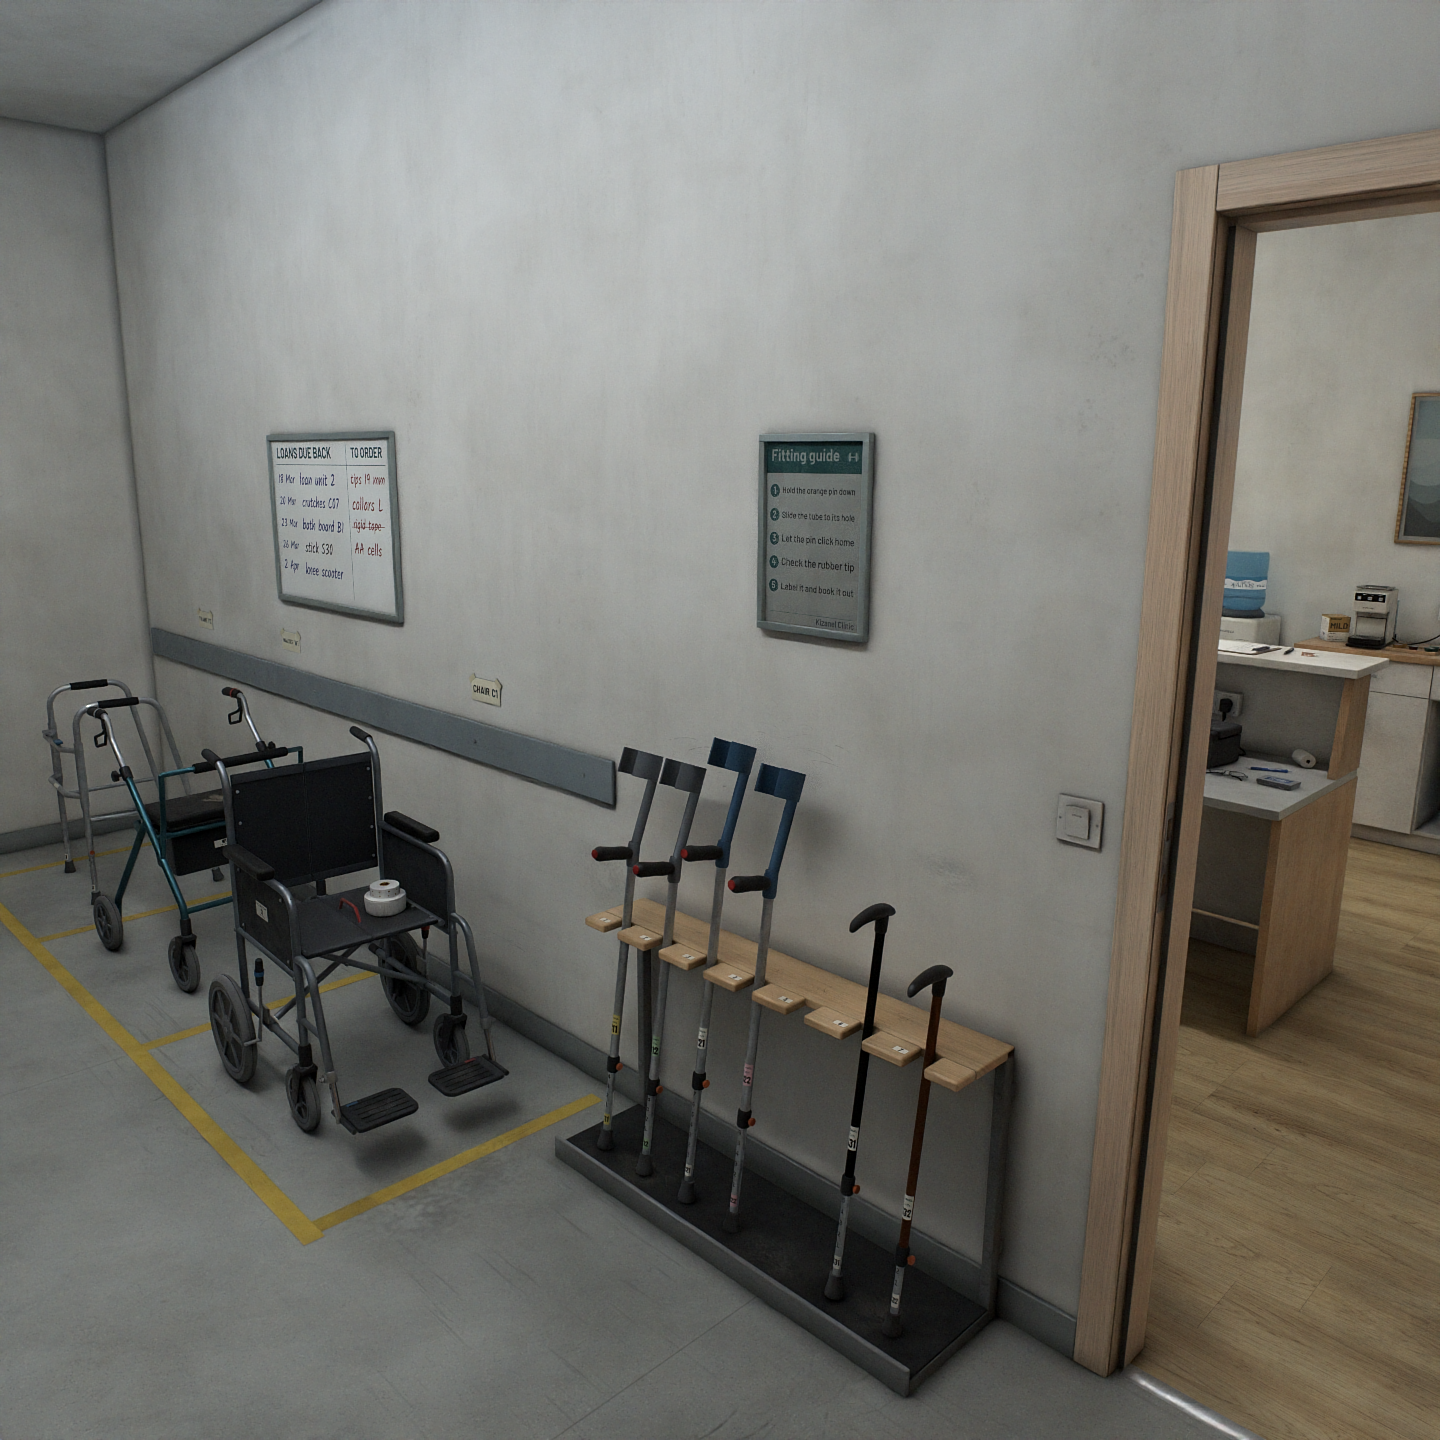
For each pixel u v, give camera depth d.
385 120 3.382
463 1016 3.270
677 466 2.716
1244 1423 2.118
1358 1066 3.391
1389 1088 3.270
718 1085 2.950
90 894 4.690
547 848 3.340
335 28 3.505
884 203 2.201
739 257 2.482
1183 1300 2.438
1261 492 5.965
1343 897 4.721
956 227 2.099
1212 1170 2.892
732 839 2.774
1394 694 5.235
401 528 3.658
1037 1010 2.228
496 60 2.972
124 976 3.949
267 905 3.032
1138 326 1.888
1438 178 1.548
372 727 3.996
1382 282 5.421
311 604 4.151
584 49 2.729
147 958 4.094
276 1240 2.616
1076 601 2.042
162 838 3.769
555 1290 2.467
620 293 2.767
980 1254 2.418
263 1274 2.505
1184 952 2.107
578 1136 2.973
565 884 3.303
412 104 3.271
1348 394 5.601
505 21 2.922
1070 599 2.050
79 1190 2.785
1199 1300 2.438
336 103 3.564
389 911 3.219
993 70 1.999
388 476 3.632
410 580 3.665
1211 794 3.551
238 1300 2.425
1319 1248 2.598
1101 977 2.118
